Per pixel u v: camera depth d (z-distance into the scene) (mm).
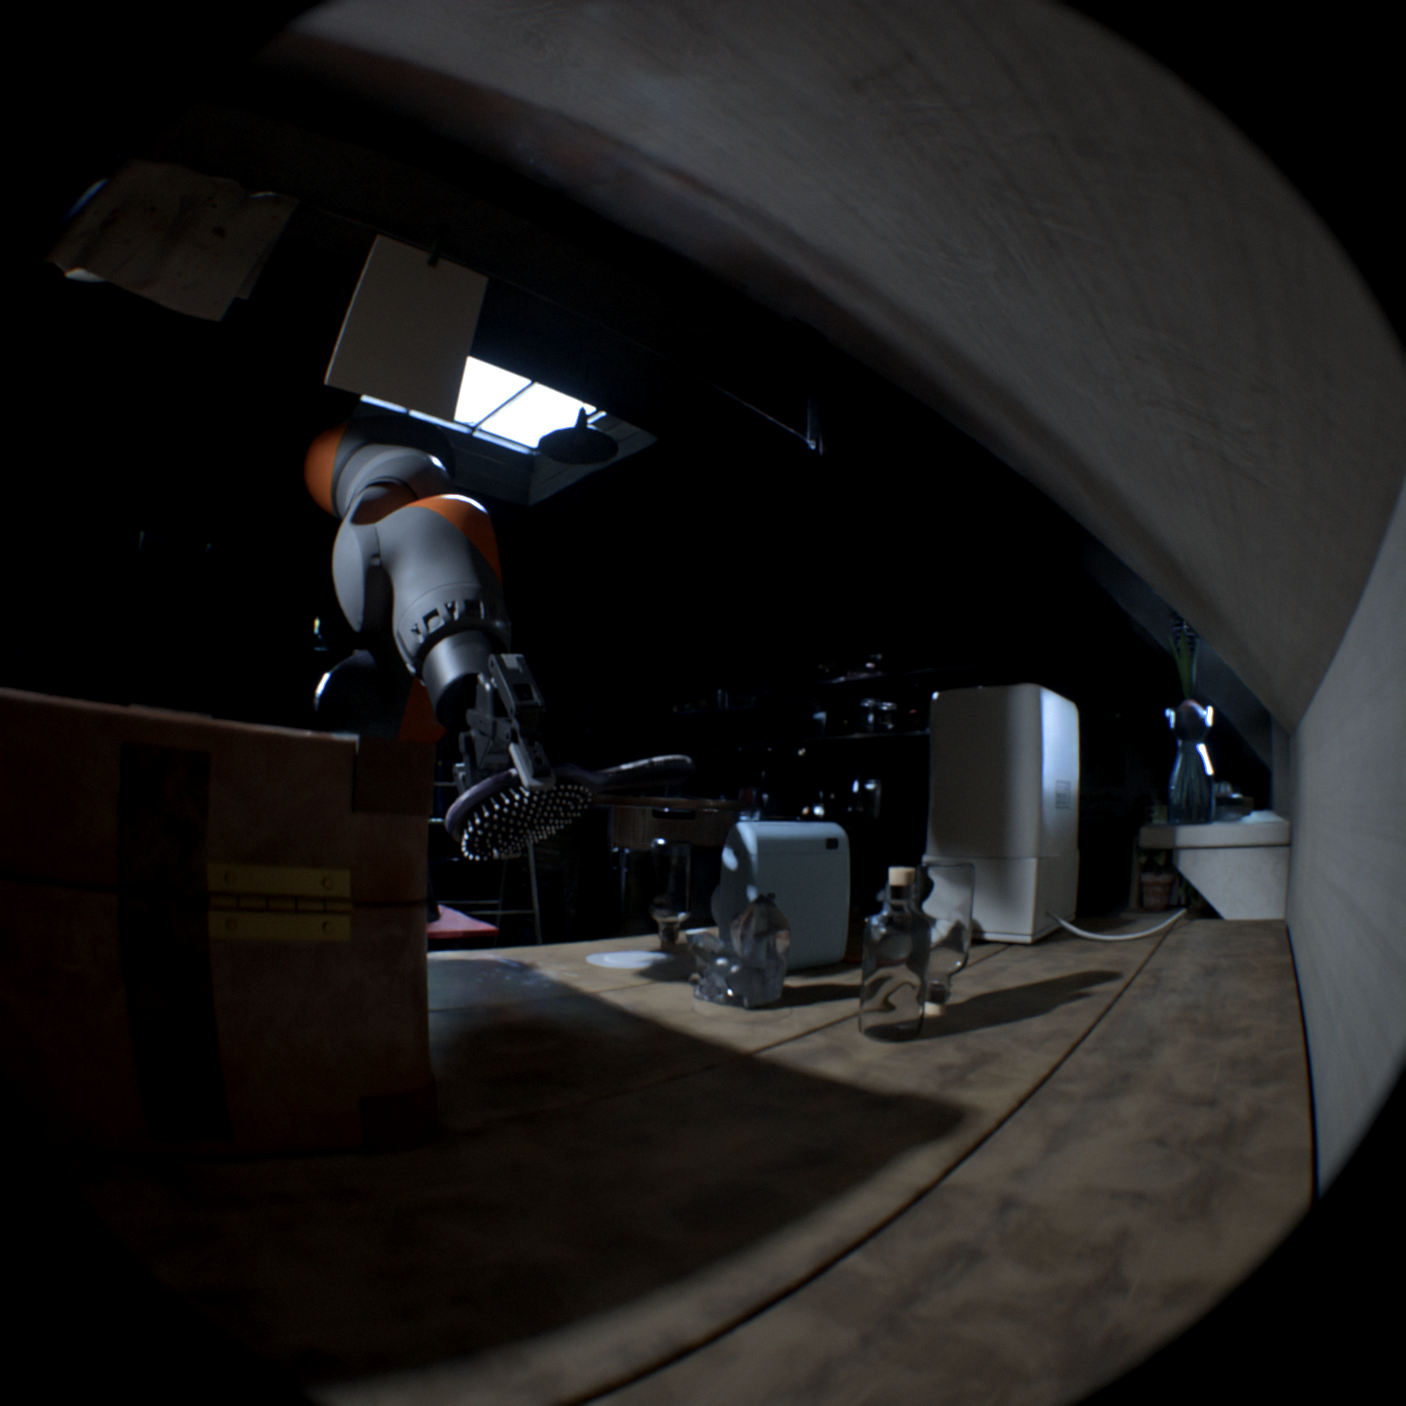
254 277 514
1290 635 319
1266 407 141
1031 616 3101
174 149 990
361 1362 90
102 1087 135
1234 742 2145
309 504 3567
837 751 3814
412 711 1082
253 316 1842
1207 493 265
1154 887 1706
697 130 284
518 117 483
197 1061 161
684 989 488
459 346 675
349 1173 180
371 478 700
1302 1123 163
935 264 283
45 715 141
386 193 1411
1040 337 273
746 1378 104
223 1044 170
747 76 176
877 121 161
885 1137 243
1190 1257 115
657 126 314
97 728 154
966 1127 244
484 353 2256
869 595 3789
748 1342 119
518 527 4046
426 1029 227
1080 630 2913
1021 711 649
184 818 171
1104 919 726
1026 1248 147
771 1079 314
